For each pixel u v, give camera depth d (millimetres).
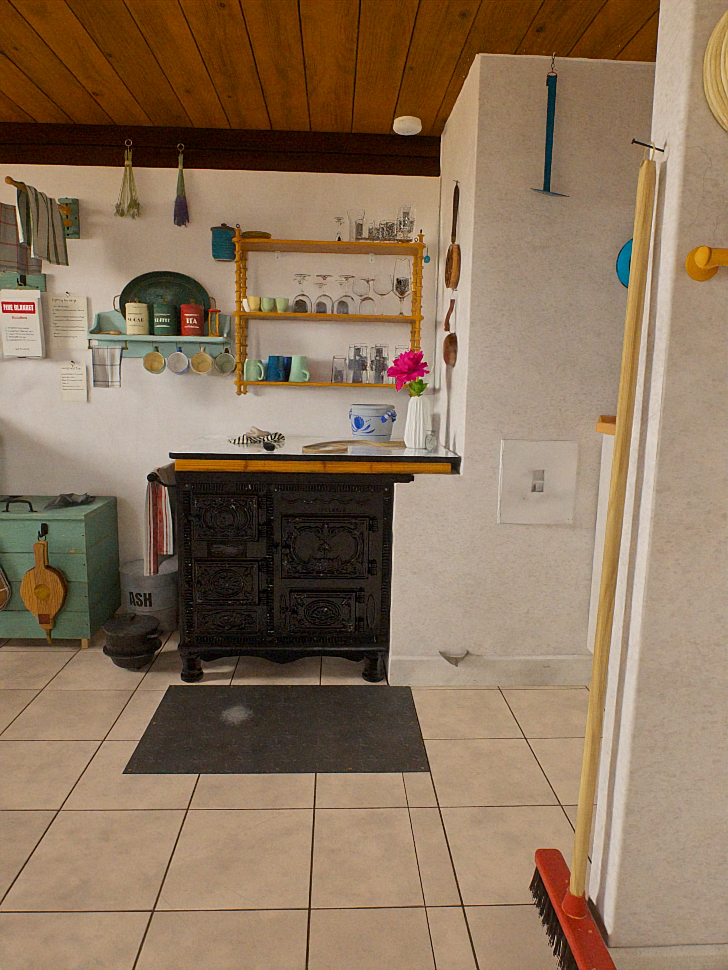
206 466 2079
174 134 2517
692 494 947
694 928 1063
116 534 2694
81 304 2579
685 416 929
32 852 1391
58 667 2273
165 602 2546
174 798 1582
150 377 2643
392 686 2182
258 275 2598
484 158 1952
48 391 2632
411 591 2155
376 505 2118
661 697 994
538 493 2105
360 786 1645
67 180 2512
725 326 910
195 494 2070
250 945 1173
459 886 1323
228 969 1123
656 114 937
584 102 1940
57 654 2379
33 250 2208
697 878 1048
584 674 2211
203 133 2521
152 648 2265
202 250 2575
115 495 2710
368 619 2176
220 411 2676
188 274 2587
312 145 2545
